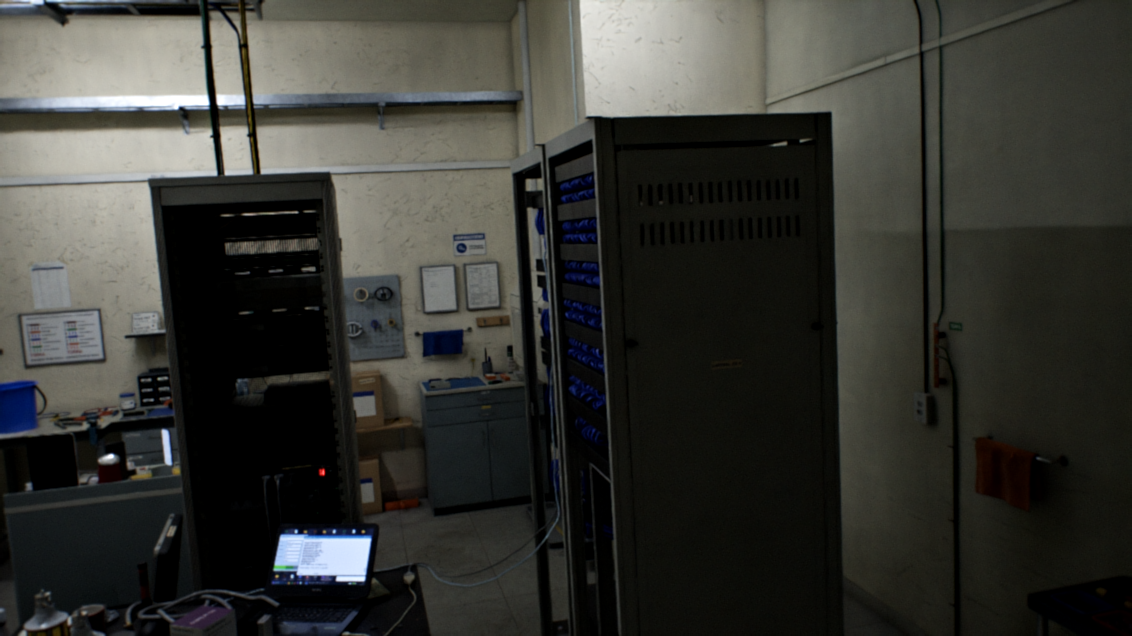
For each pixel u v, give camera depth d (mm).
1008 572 3061
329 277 2913
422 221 5882
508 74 5943
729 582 2297
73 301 5375
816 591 2368
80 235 5352
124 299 5448
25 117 5218
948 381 3292
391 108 5763
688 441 2229
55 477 3320
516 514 5556
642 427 2193
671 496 2231
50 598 2272
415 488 6031
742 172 2201
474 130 5918
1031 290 2850
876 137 3611
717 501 2266
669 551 2244
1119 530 2589
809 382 2305
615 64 4289
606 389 2174
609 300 2140
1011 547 3037
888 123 3524
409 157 5822
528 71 5438
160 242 2741
